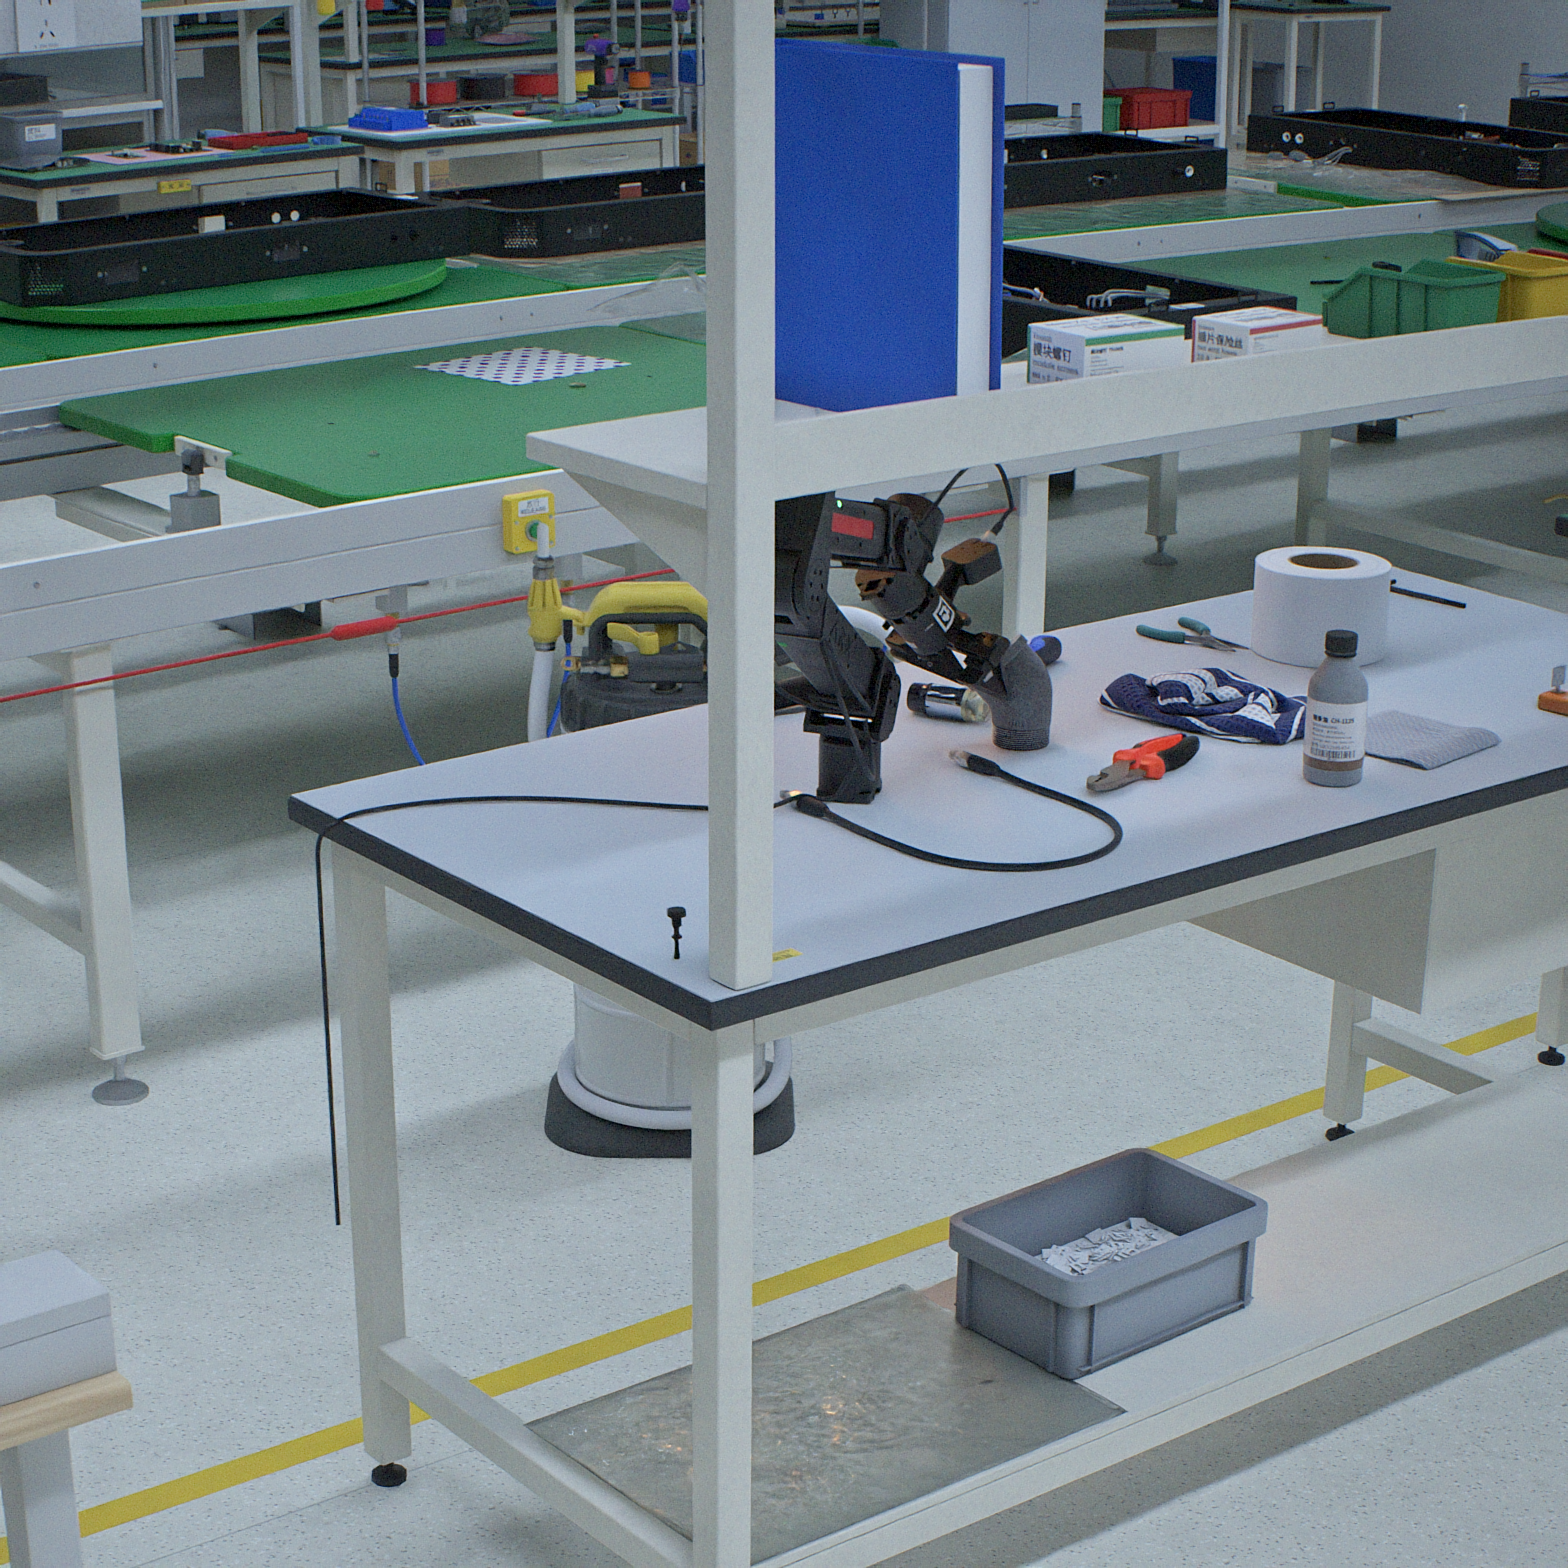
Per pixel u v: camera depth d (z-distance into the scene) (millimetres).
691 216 6378
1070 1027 4506
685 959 2620
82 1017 4610
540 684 4015
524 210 6171
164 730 5962
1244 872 2855
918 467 2514
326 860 5239
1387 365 2796
